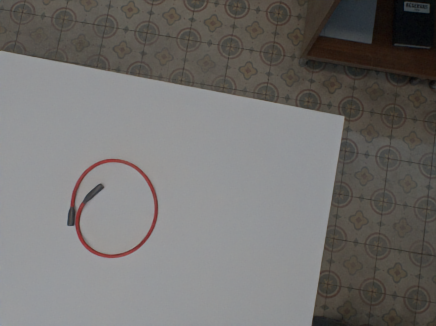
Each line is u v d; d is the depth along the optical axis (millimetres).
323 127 531
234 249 514
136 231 516
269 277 511
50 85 535
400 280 1205
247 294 509
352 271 1207
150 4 1290
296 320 506
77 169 524
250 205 520
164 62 1270
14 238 514
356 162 1241
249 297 508
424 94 1264
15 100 533
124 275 510
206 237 516
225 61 1272
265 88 1263
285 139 529
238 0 1293
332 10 860
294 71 1269
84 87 535
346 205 1227
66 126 530
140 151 527
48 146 527
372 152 1244
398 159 1242
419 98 1263
